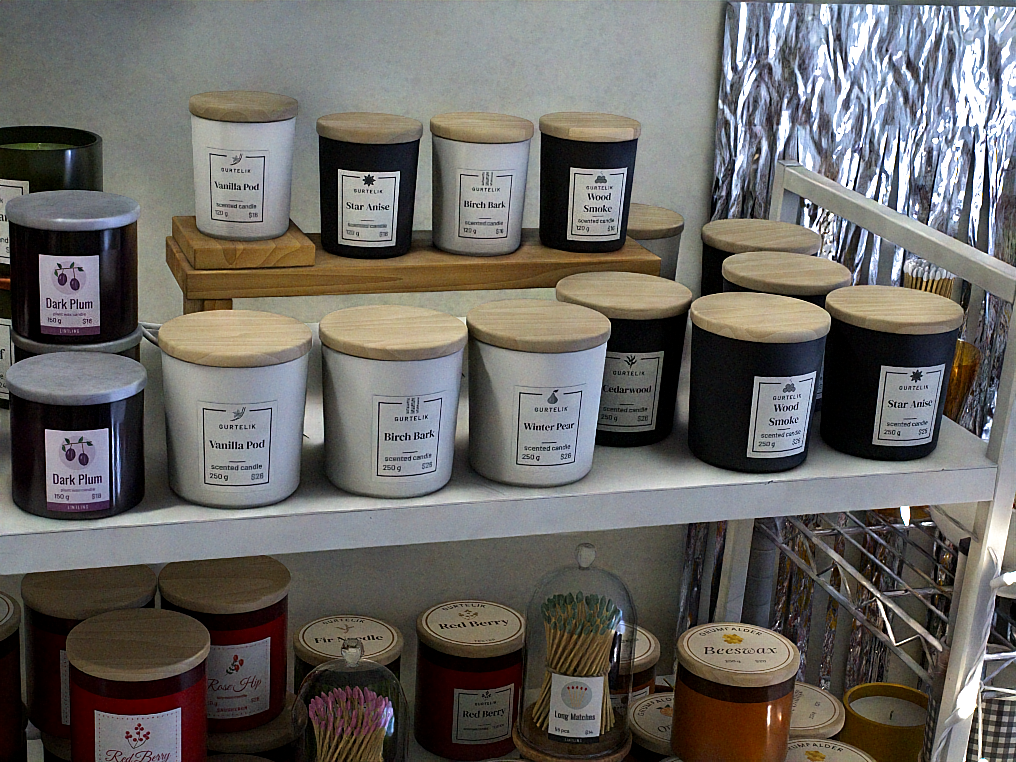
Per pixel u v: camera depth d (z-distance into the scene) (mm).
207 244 1143
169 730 1159
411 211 1194
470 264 1188
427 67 1445
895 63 1557
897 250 1610
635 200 1534
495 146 1181
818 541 1470
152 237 1422
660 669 1687
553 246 1235
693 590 1655
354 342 1034
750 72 1521
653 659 1452
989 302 1655
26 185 1121
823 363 1235
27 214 1045
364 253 1181
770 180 1556
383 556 1567
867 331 1143
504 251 1211
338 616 1445
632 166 1227
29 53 1352
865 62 1549
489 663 1414
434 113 1459
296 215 1451
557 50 1473
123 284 1071
